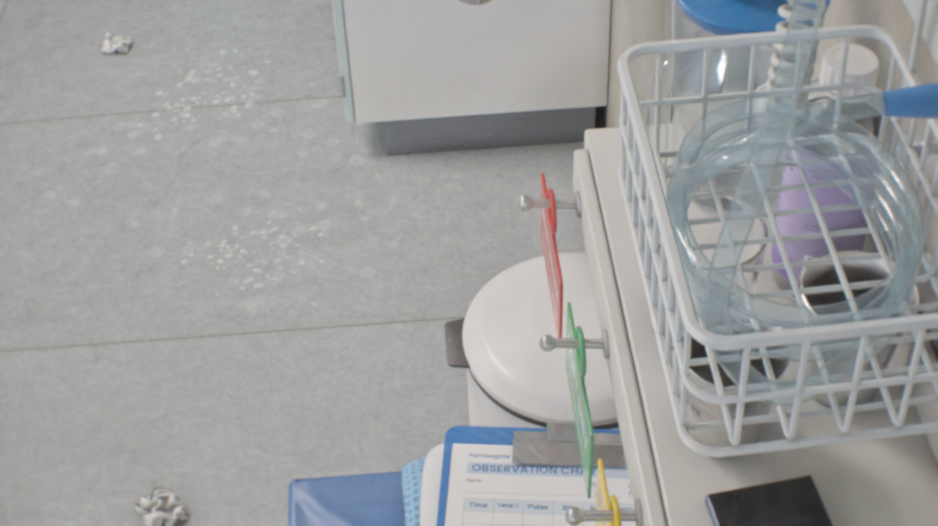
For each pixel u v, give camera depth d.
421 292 2.255
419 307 2.231
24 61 2.758
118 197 2.444
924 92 0.583
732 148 0.725
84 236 2.373
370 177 2.464
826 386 0.561
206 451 2.028
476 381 1.593
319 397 2.099
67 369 2.150
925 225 0.652
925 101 0.582
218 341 2.187
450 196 2.422
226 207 2.417
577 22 2.338
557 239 2.337
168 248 2.345
